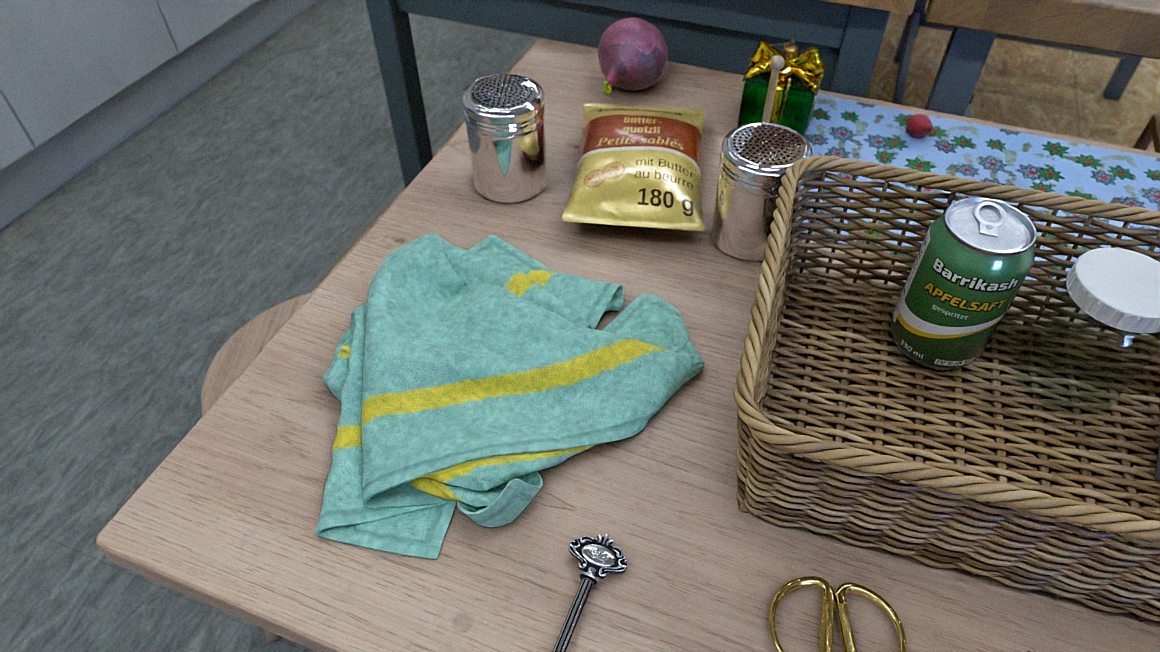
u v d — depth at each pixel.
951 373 0.557
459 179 0.729
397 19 1.053
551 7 0.961
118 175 1.972
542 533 0.480
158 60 2.039
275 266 1.737
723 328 0.598
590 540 0.469
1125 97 2.211
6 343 1.581
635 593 0.454
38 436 1.425
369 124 2.128
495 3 0.986
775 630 0.434
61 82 1.807
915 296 0.528
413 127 1.168
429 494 0.493
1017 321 0.602
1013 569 0.435
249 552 0.472
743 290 0.626
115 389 1.499
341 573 0.463
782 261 0.543
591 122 0.732
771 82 0.677
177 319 1.626
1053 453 0.510
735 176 0.596
